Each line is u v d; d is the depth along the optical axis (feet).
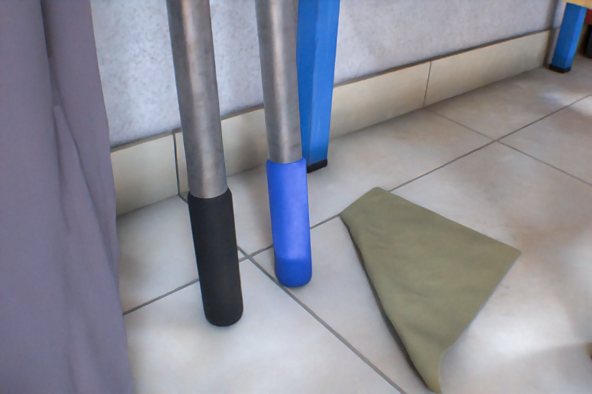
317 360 1.426
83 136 0.837
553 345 1.489
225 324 1.493
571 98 3.145
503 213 2.058
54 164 0.753
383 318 1.567
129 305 1.565
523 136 2.651
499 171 2.336
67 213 0.822
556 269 1.780
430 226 1.954
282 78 1.375
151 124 1.892
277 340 1.480
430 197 2.133
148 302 1.584
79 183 0.831
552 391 1.351
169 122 1.937
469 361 1.437
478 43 3.029
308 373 1.388
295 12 2.080
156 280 1.662
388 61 2.579
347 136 2.555
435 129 2.666
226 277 1.424
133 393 1.306
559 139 2.645
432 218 2.002
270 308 1.584
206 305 1.477
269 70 1.369
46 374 0.857
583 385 1.367
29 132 0.693
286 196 1.505
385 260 1.710
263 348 1.453
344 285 1.682
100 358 0.979
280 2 1.296
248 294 1.629
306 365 1.410
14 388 0.838
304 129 2.160
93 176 0.878
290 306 1.594
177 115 1.946
